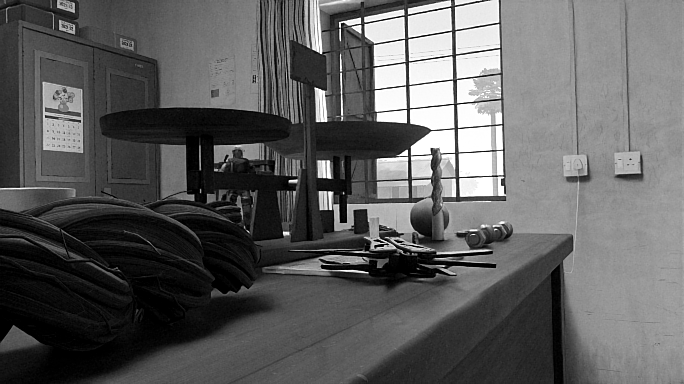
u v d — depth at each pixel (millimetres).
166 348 230
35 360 216
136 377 192
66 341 209
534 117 2473
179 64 3481
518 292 453
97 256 217
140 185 3345
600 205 2345
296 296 352
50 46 2845
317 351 220
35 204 524
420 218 896
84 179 2995
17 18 2784
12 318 197
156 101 3476
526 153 2488
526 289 488
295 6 2892
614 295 2317
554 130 2433
